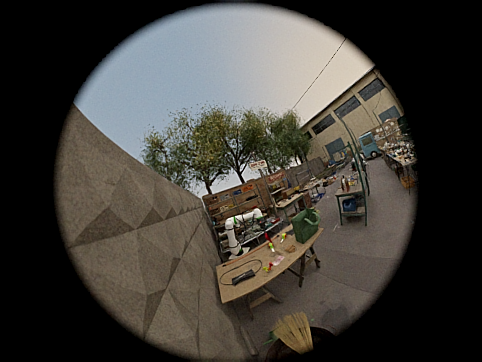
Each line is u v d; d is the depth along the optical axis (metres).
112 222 0.138
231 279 0.722
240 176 8.610
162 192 0.625
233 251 1.146
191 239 0.897
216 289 0.674
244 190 3.248
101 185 0.121
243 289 0.555
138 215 0.292
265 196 4.907
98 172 0.114
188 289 0.315
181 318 0.118
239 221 1.330
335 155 5.621
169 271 0.295
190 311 0.199
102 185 0.126
